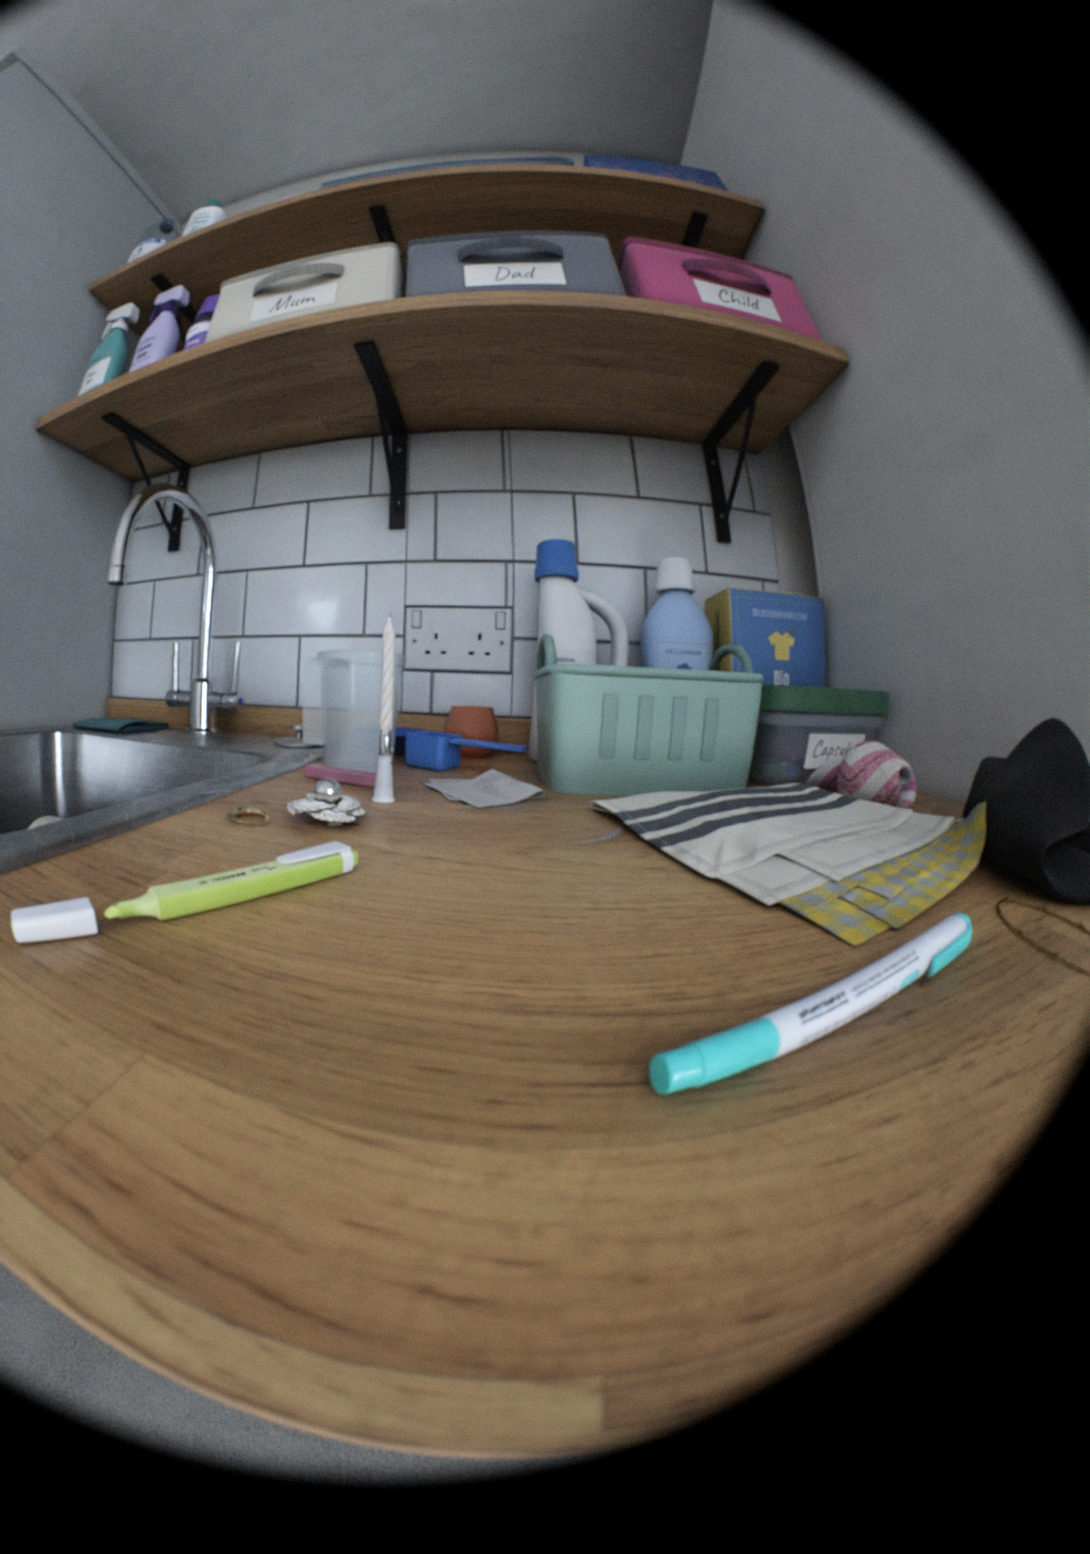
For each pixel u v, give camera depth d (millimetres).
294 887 160
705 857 169
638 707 318
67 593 631
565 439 567
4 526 488
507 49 263
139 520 737
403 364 457
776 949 94
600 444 555
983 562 145
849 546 334
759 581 503
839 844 140
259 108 434
